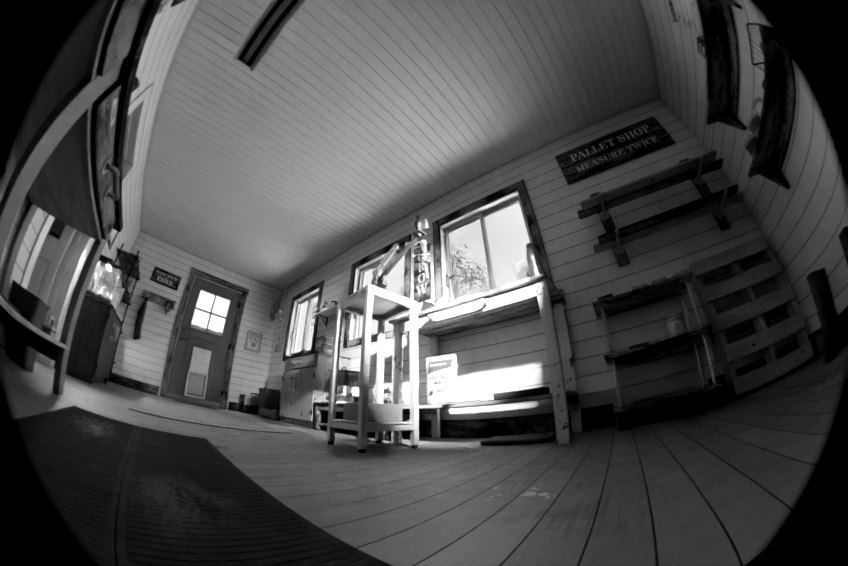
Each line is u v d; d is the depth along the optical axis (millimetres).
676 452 449
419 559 241
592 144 1949
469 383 1999
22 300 326
